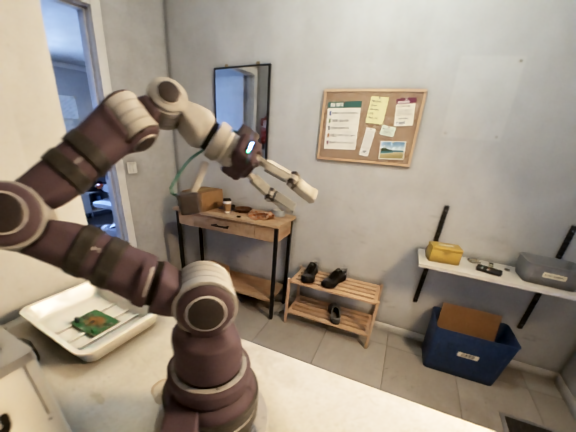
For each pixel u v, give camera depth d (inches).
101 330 24.37
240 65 72.45
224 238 98.97
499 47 48.69
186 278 11.14
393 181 67.20
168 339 24.32
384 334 82.60
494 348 60.40
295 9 61.49
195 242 106.29
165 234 99.35
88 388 19.14
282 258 91.16
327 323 79.11
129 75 71.77
